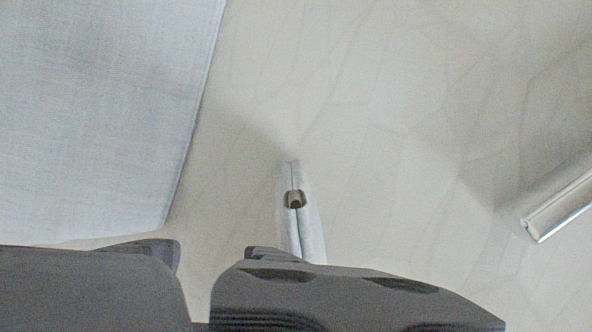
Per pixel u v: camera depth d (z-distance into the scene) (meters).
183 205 0.203
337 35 0.198
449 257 0.208
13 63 0.189
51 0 0.189
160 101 0.195
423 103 0.201
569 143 0.205
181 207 0.203
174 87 0.195
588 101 0.203
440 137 0.203
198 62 0.195
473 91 0.202
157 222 0.195
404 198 0.205
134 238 0.203
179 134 0.197
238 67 0.198
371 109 0.201
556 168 0.199
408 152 0.203
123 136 0.193
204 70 0.196
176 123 0.197
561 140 0.205
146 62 0.193
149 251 0.095
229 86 0.198
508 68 0.201
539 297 0.211
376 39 0.198
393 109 0.201
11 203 0.186
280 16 0.196
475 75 0.201
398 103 0.201
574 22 0.200
